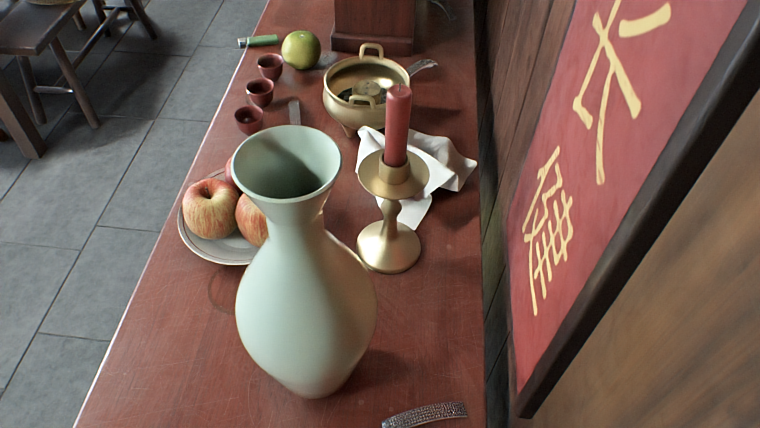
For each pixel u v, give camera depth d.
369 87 0.861
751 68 0.215
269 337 0.463
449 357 0.637
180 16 2.907
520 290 0.548
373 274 0.711
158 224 1.966
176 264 0.714
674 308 0.237
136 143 2.244
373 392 0.607
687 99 0.249
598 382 0.314
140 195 2.056
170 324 0.656
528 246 0.532
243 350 0.636
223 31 2.818
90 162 2.166
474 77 1.002
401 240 0.716
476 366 0.630
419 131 0.899
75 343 1.652
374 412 0.592
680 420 0.223
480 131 1.113
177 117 2.358
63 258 1.858
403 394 0.606
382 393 0.607
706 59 0.236
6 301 1.741
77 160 2.171
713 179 0.216
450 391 0.610
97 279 1.807
